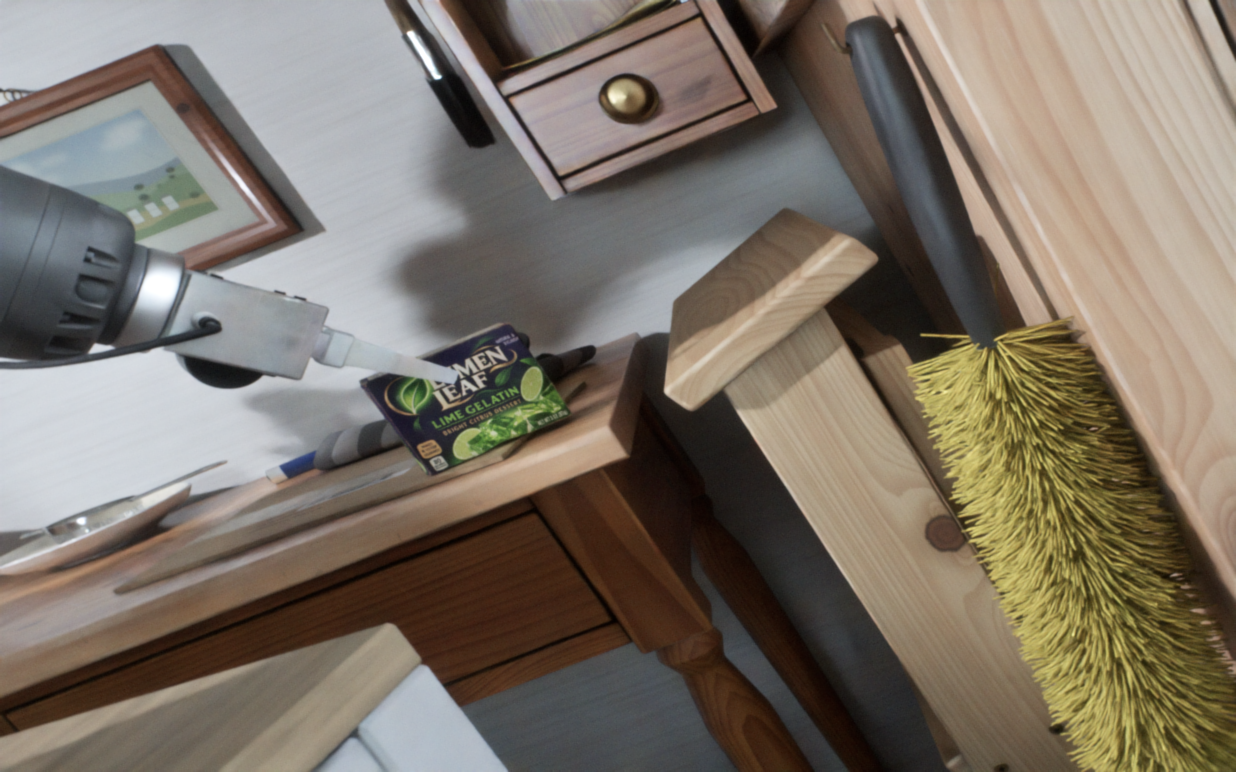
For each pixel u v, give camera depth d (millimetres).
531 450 719
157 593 741
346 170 1056
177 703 352
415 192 1062
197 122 1029
